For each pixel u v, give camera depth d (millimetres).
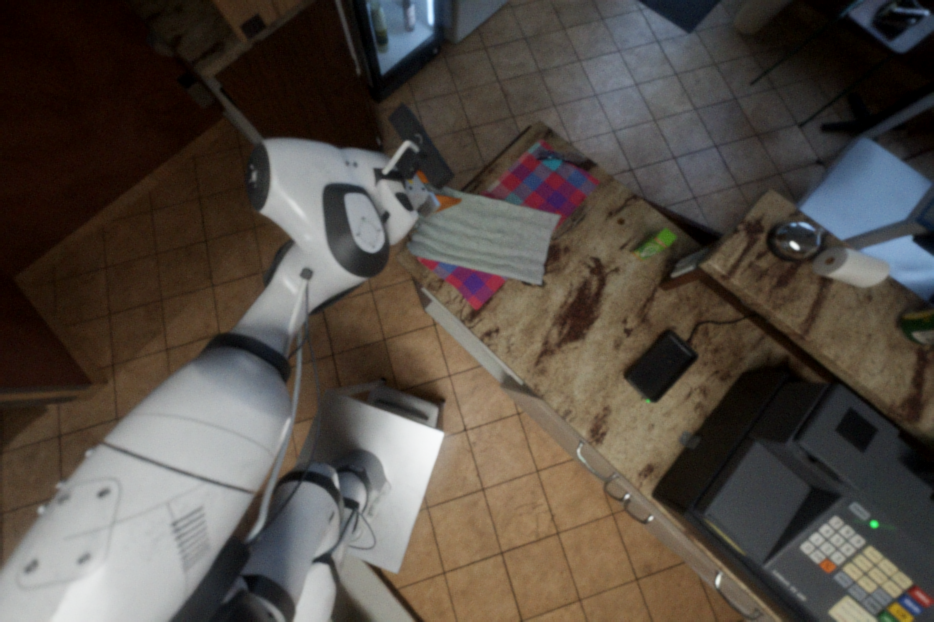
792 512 609
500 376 1582
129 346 1734
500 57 2147
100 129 1575
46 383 1435
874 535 562
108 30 1371
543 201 903
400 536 819
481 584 1494
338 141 1629
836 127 1986
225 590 215
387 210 416
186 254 1847
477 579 1498
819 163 1962
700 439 740
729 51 2156
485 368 1605
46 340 1604
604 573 1503
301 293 360
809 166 1967
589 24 2207
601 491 1578
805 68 2125
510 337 821
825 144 2000
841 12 1637
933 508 560
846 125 1980
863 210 1647
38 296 1773
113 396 1678
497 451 1618
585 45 2168
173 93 1690
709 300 842
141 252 1850
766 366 805
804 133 2018
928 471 534
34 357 1486
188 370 231
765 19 2076
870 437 571
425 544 1530
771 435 620
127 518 175
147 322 1762
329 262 337
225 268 1829
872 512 564
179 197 1926
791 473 623
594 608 1473
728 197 1922
